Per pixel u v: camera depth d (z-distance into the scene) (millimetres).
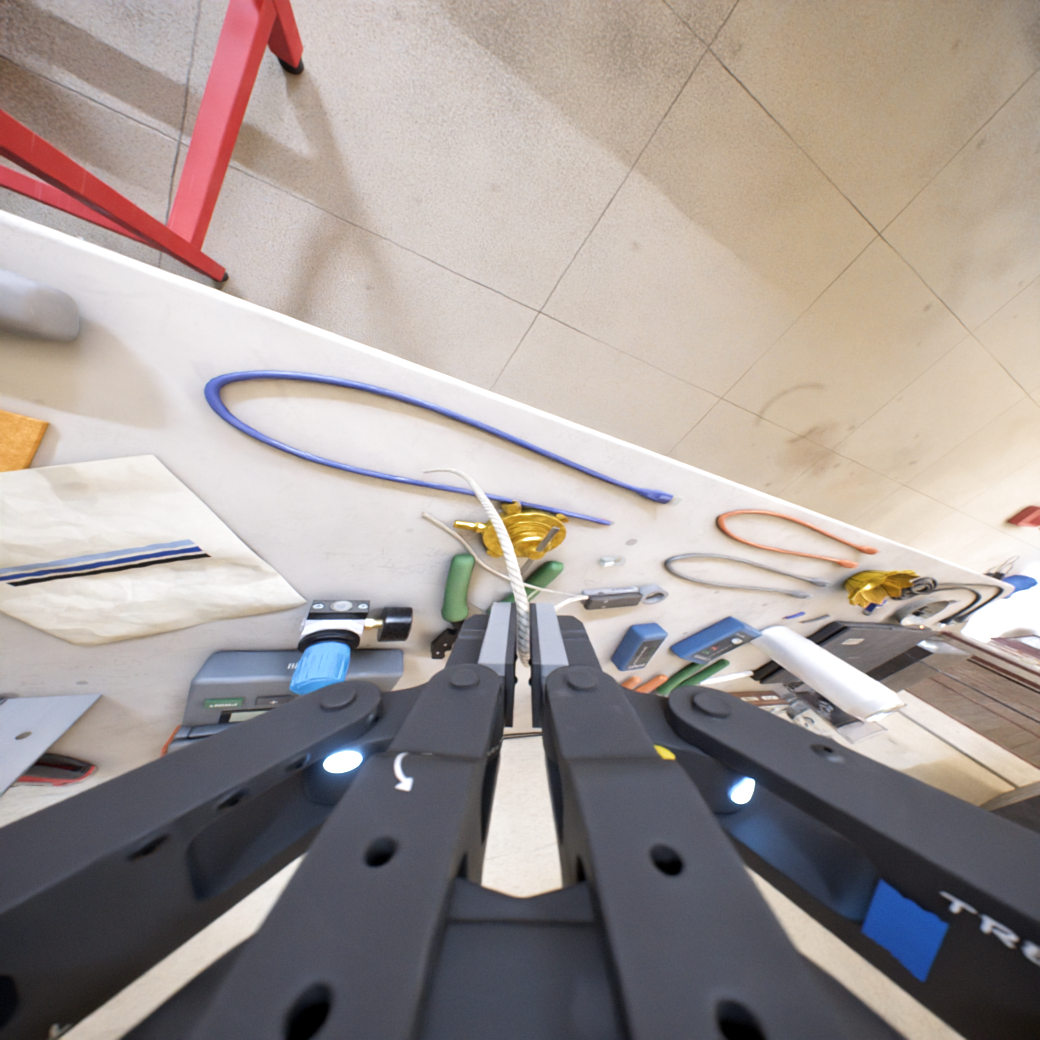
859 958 459
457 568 273
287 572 255
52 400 163
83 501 190
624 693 62
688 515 321
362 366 184
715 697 54
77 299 144
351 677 292
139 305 150
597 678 59
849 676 425
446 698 55
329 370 181
